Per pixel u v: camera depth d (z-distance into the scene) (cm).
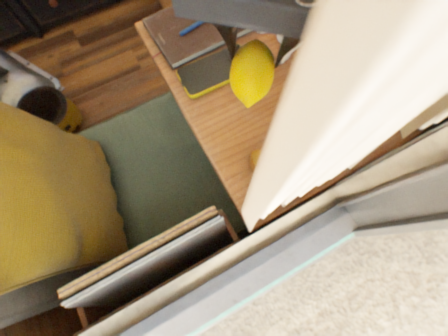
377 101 10.3
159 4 157.1
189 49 52.0
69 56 144.9
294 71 9.2
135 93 137.0
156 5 156.9
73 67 142.5
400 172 24.5
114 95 136.7
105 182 63.8
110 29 151.0
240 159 46.4
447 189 20.2
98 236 52.3
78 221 48.8
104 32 150.3
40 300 45.2
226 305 31.8
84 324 41.7
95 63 143.3
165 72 52.4
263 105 49.9
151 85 138.6
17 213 39.9
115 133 77.5
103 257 54.2
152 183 72.2
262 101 50.2
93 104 135.0
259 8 17.2
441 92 15.5
